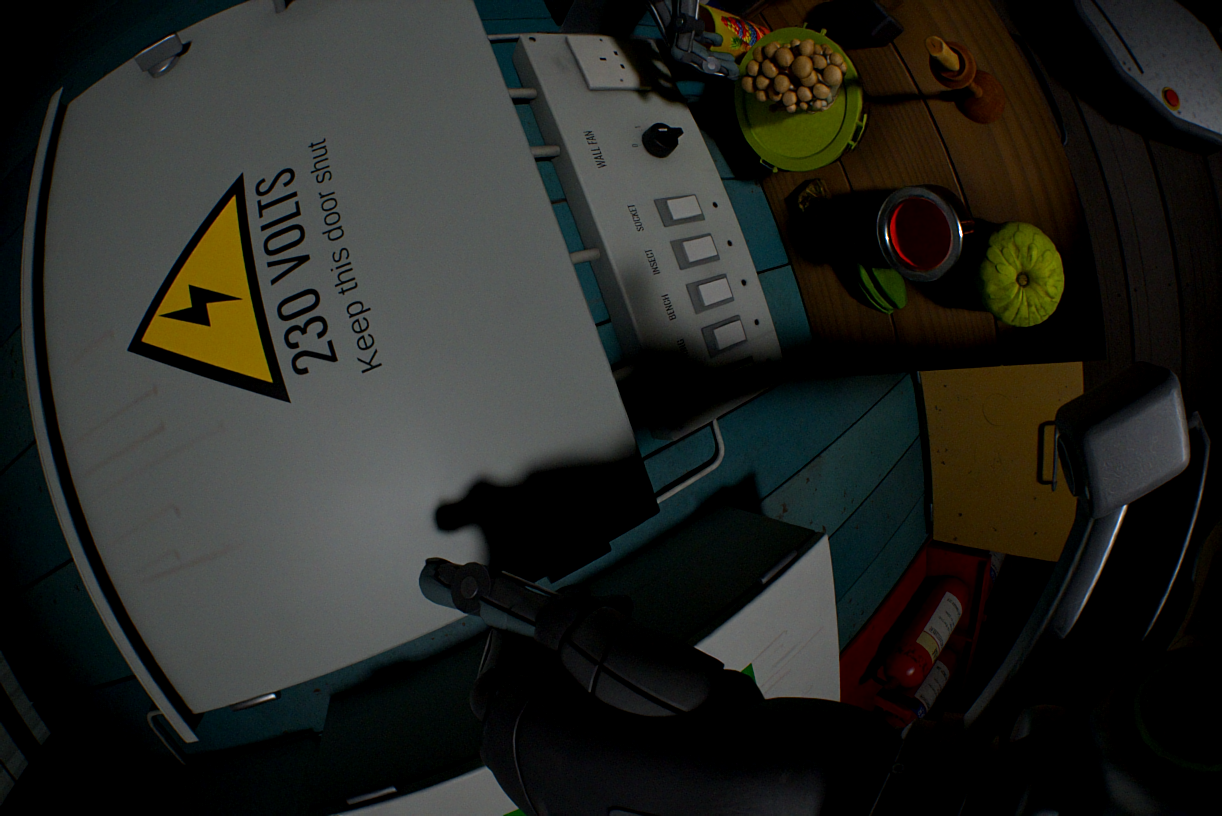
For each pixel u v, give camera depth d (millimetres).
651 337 389
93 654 147
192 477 146
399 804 168
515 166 224
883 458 653
